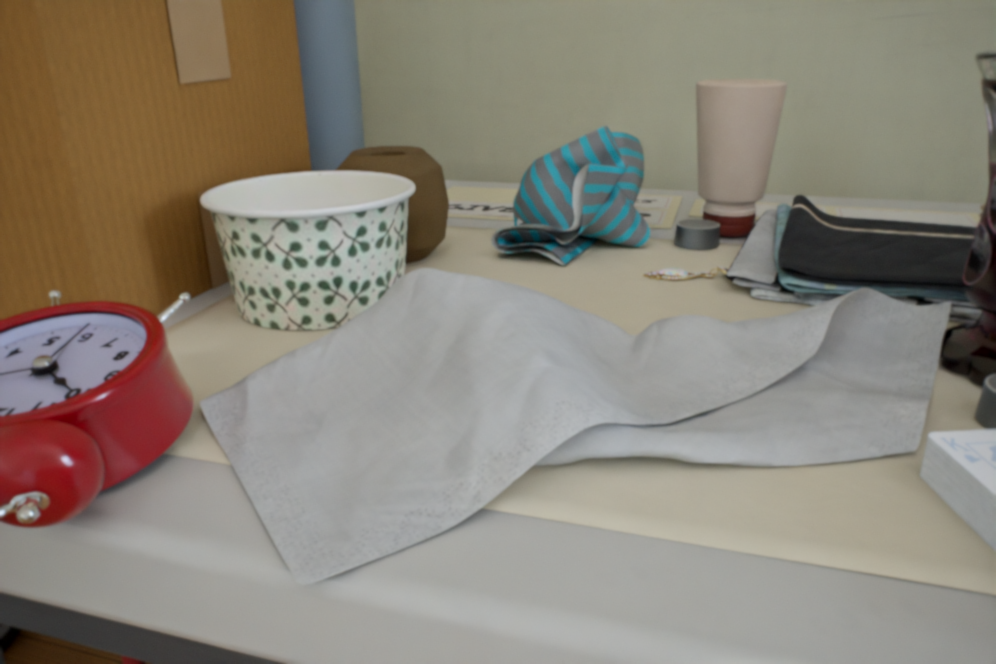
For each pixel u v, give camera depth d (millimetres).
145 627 258
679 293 451
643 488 262
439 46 798
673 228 596
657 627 202
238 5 474
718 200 552
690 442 270
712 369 333
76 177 367
